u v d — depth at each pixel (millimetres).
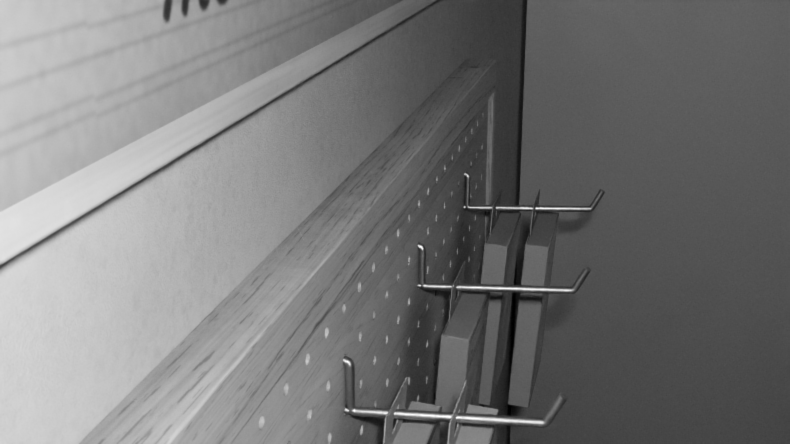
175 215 325
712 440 1261
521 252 1240
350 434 478
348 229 438
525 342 724
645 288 1218
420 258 597
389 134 590
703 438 1263
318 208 464
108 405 292
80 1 235
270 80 358
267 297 369
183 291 335
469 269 788
